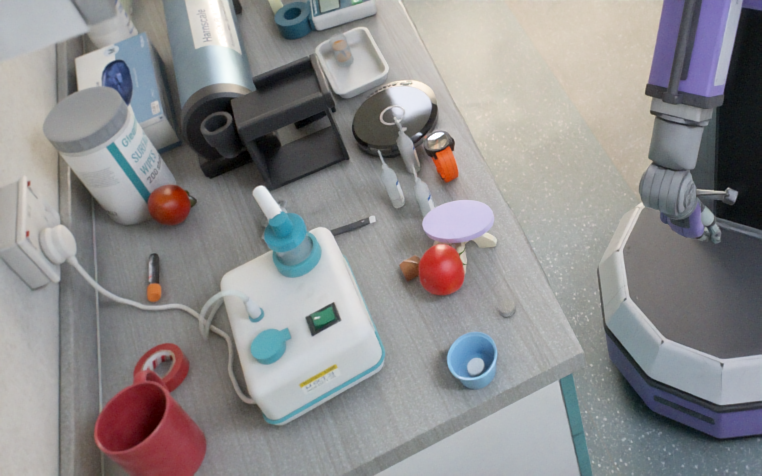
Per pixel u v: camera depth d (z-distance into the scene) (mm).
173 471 938
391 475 982
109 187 1185
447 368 1004
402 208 1185
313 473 944
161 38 1548
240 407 1014
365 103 1306
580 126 2545
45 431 935
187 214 1210
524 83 2713
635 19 2839
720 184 1812
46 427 940
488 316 1044
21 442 881
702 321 1747
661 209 1201
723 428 1753
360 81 1381
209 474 963
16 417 889
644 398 1846
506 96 2685
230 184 1270
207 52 1279
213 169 1273
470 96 2712
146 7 1622
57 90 1392
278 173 1257
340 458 950
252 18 1549
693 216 1310
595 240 2251
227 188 1265
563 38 2833
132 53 1413
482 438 1018
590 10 2909
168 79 1464
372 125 1270
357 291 1026
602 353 2024
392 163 1248
